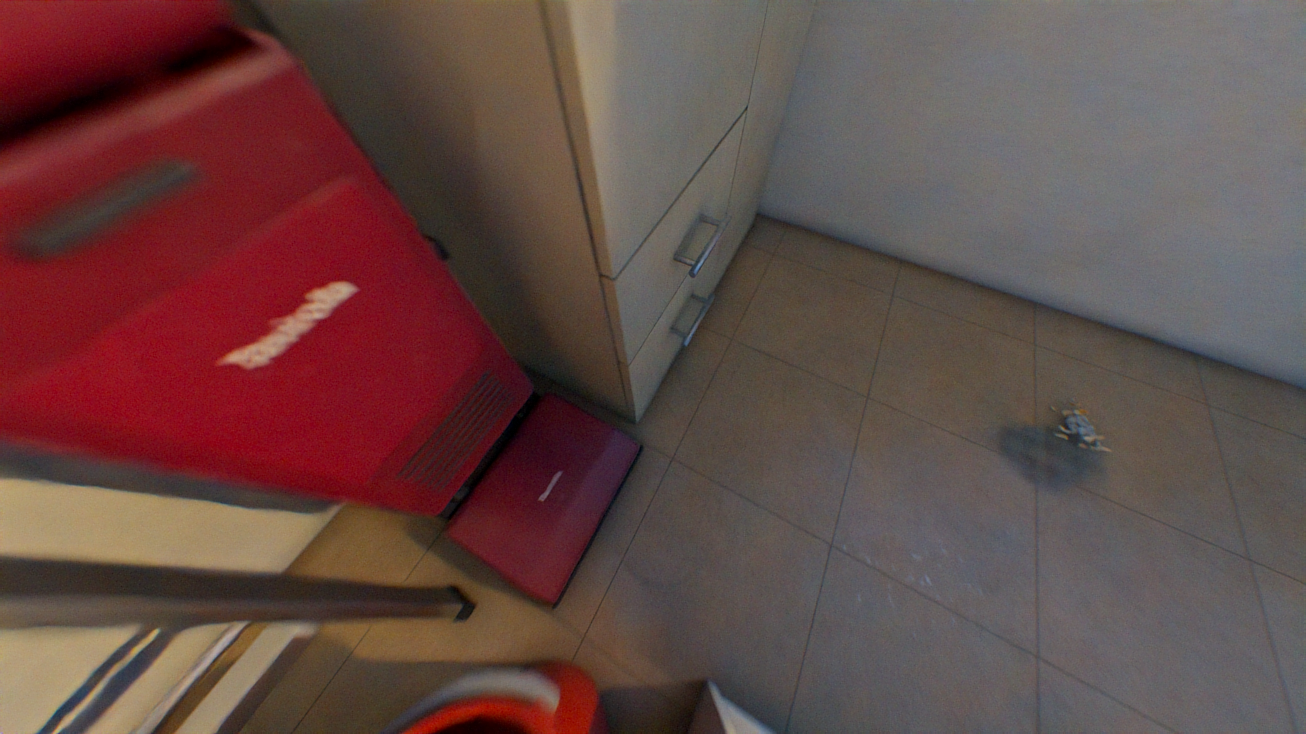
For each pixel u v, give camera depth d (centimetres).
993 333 79.5
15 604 19.8
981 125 65.1
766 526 60.6
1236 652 51.2
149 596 24.7
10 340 13.1
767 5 40.5
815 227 96.5
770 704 49.3
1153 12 48.2
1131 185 61.7
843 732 47.7
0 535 32.3
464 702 29.9
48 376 14.0
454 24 20.5
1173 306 71.8
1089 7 50.3
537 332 55.9
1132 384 72.7
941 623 53.5
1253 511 60.4
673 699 49.7
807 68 71.0
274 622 31.3
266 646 32.9
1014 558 57.6
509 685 31.7
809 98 74.7
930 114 67.3
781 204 96.2
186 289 16.3
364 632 54.1
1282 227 57.1
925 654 51.7
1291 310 64.0
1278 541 58.1
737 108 45.7
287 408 22.1
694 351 78.5
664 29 24.4
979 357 76.5
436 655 52.6
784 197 94.2
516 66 20.6
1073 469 64.4
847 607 54.7
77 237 12.9
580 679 47.1
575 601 55.6
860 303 84.5
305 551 59.8
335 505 62.1
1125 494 62.1
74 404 14.8
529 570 51.7
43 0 11.8
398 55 24.5
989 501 61.9
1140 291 72.6
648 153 29.4
